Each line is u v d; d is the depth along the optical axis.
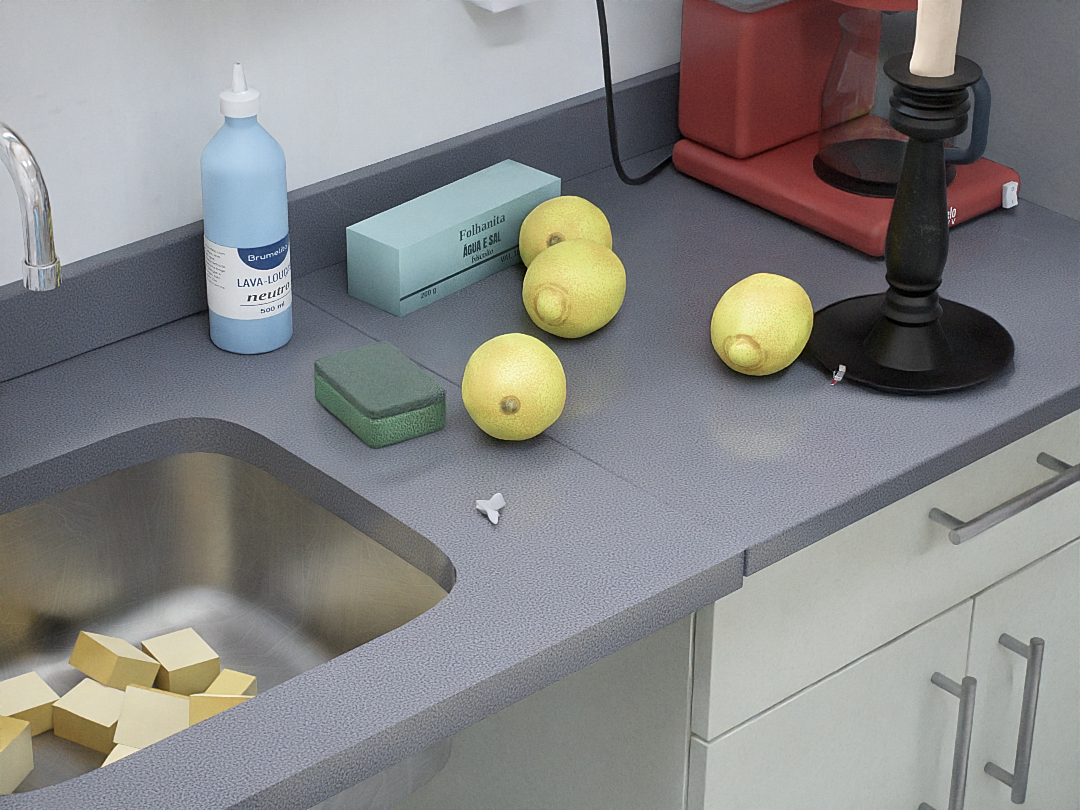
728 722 1.866
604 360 1.987
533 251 2.056
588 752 1.973
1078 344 2.019
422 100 2.155
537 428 1.845
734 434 1.888
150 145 1.981
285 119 2.062
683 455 1.861
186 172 2.014
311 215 2.092
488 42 2.182
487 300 2.076
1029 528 2.051
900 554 1.938
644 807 1.940
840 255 2.156
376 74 2.110
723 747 1.874
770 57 2.203
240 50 2.006
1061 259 2.154
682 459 1.855
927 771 2.084
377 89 2.117
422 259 2.043
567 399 1.932
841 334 2.024
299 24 2.036
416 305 2.056
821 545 1.863
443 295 2.077
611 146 2.148
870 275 2.123
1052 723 2.195
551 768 2.018
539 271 1.983
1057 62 2.251
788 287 1.946
